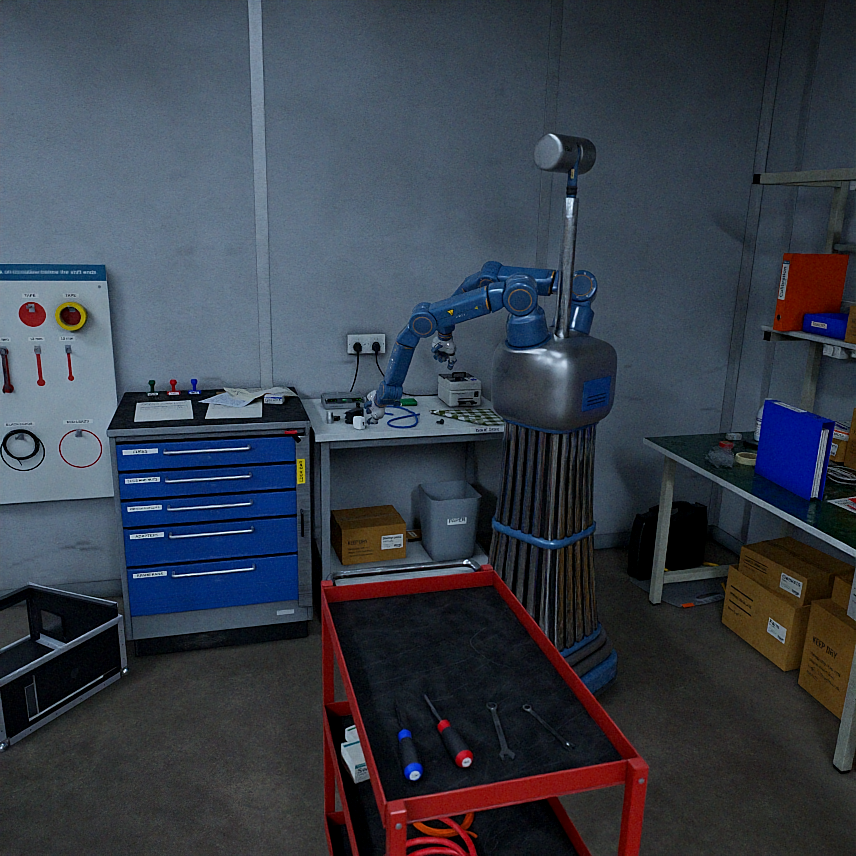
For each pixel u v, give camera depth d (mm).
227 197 3219
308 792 2367
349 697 1470
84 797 2324
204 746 2558
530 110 3458
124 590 2932
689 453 3178
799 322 3239
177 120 3095
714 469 2980
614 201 3678
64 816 2250
